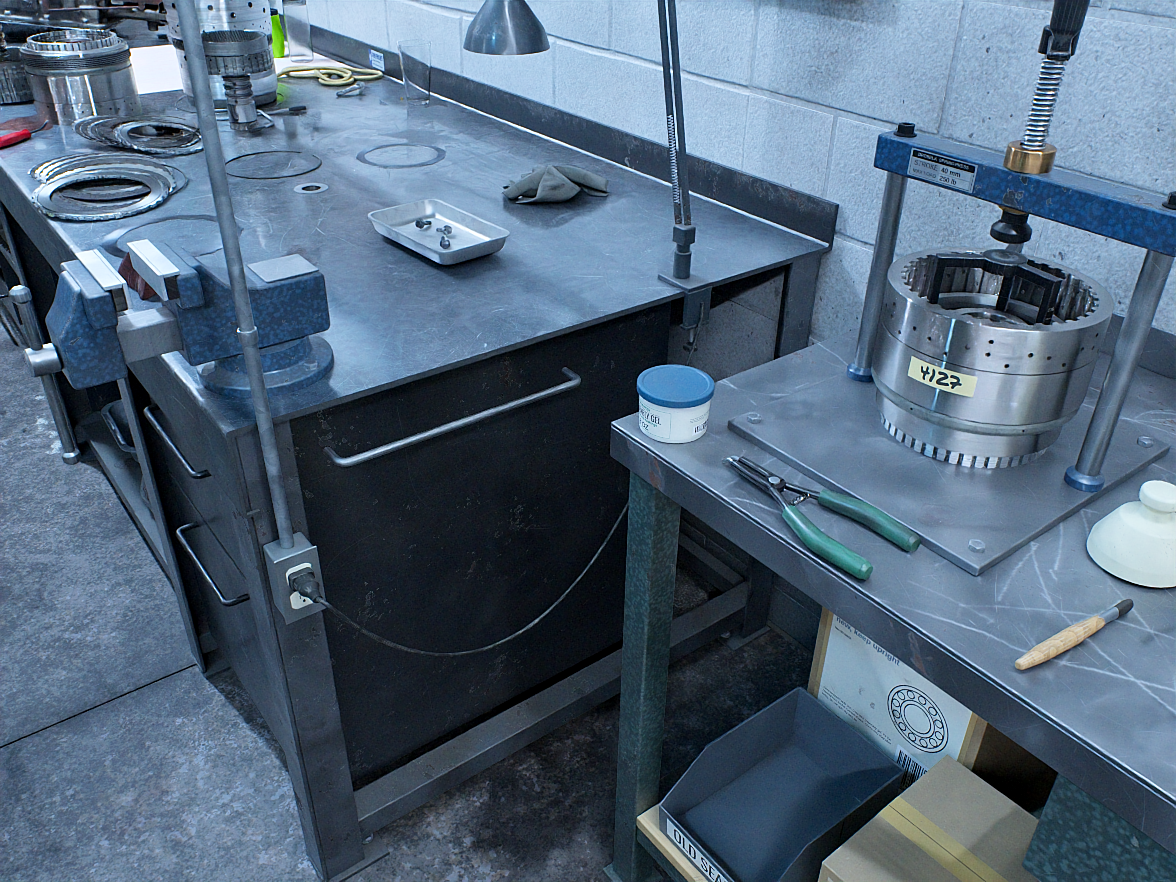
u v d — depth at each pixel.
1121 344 0.987
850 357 1.360
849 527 1.026
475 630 1.726
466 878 1.668
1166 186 1.265
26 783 1.820
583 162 2.142
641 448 1.167
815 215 1.730
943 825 1.285
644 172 2.063
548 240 1.732
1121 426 1.186
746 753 1.589
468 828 1.751
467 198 1.923
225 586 1.700
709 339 2.084
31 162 2.087
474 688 1.794
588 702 1.910
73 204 1.829
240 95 2.289
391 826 1.753
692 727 1.956
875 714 1.523
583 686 1.911
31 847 1.707
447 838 1.733
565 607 1.854
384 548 1.514
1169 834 0.754
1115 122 1.291
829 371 1.323
